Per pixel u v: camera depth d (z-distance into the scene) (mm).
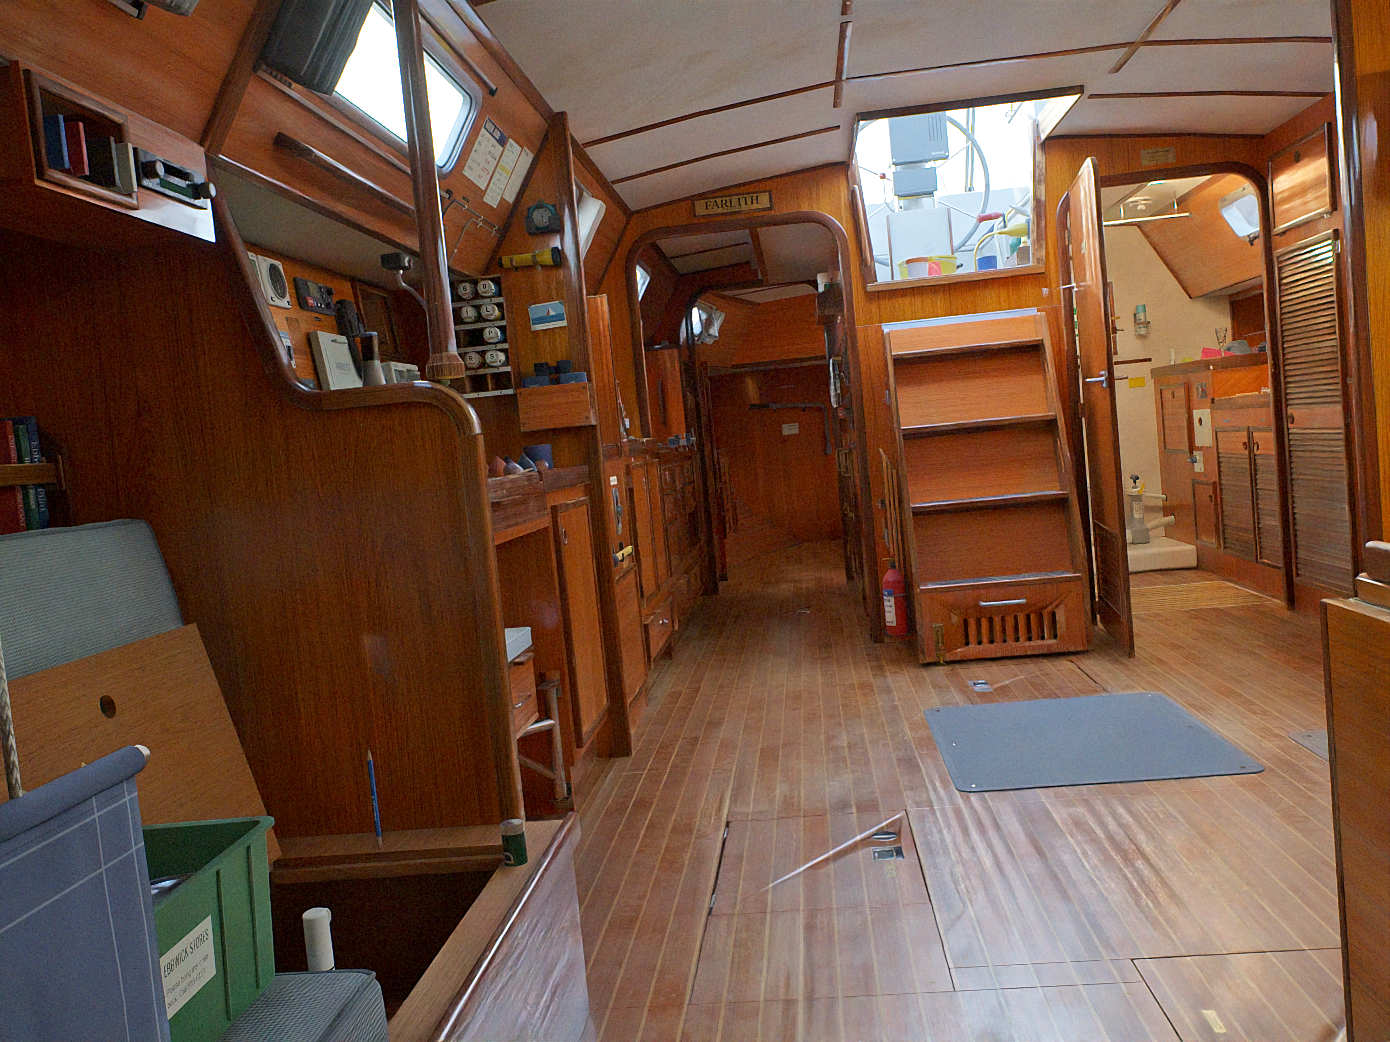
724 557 7517
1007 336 4669
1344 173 2990
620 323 4878
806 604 6166
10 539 1532
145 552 1835
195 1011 944
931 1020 1773
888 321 4778
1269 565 5088
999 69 3686
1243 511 5364
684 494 5809
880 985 1900
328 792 1918
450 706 1888
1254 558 5256
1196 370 5810
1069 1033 1699
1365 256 2991
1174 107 4256
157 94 1668
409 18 1805
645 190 4538
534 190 3372
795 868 2447
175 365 1888
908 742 3322
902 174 5825
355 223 2461
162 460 1902
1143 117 4392
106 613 1679
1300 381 4444
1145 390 6584
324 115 2111
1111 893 2168
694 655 5007
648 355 6284
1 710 586
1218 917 2026
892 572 4537
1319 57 3669
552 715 2909
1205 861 2273
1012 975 1890
